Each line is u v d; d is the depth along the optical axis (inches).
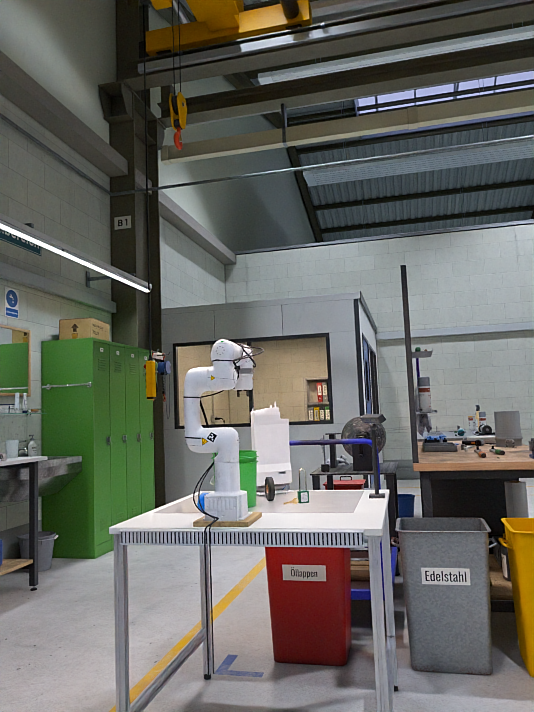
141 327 268.86
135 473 225.05
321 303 272.95
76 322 207.04
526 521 109.66
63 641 121.47
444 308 381.70
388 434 383.03
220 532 69.46
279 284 409.54
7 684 102.34
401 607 134.23
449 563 100.79
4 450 183.26
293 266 408.30
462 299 379.52
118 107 263.57
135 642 119.40
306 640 105.81
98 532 196.55
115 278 235.60
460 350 377.02
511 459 117.35
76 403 199.75
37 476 163.38
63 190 224.60
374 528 66.76
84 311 233.89
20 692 99.10
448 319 380.49
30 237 170.23
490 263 377.39
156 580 164.67
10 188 193.99
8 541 182.37
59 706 93.68
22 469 171.41
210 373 75.35
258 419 97.64
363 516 74.61
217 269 404.25
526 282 371.20
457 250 382.99
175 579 164.93
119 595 73.53
